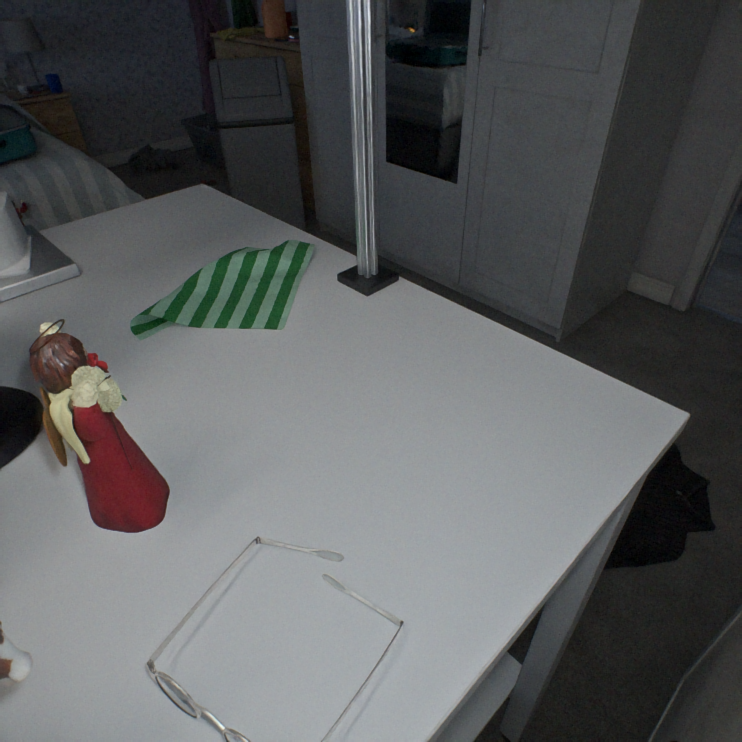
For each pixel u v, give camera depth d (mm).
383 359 577
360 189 630
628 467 452
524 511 420
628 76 1508
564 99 1628
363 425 498
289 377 556
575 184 1724
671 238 2152
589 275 1987
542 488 437
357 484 444
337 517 419
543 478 445
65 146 2057
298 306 665
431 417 505
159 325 636
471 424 497
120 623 357
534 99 1697
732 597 1269
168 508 429
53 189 1915
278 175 2588
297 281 712
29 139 1939
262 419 507
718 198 1954
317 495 436
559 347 2059
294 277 720
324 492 438
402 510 423
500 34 1680
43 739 305
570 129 1656
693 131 1929
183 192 984
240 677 329
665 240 2172
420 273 2531
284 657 337
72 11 3330
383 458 466
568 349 2048
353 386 543
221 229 851
